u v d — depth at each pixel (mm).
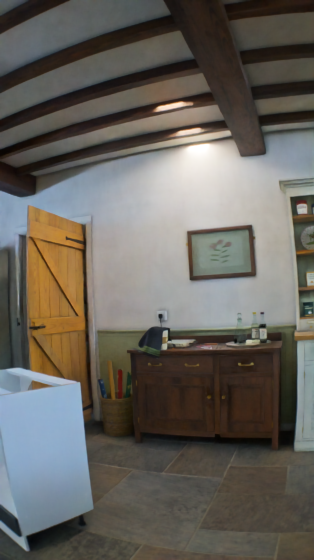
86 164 3768
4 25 1448
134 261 3479
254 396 2554
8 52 1784
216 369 2670
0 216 4155
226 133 3171
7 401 1336
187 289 3279
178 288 3309
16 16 1402
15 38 1668
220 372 2656
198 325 3218
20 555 1178
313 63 2005
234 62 1782
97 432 3116
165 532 1476
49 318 3003
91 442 2846
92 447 2728
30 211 2876
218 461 2368
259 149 3020
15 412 1355
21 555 1180
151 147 3452
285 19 1603
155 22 1646
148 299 3400
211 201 3266
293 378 2877
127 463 2407
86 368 3536
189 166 3365
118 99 2523
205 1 1292
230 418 2603
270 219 3071
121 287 3504
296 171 3016
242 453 2472
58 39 1751
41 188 3957
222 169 3253
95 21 1635
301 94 2290
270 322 3003
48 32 1672
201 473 2187
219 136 3236
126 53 1964
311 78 2190
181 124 2986
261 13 1490
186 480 2093
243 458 2375
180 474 2192
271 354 2539
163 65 2116
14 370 1921
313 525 1355
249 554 1215
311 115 2660
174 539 1406
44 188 3941
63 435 1522
